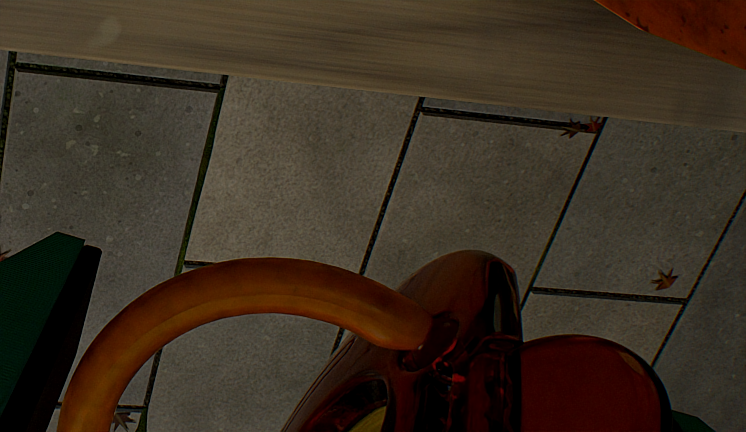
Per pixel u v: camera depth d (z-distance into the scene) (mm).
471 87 336
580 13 326
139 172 1319
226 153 1320
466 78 334
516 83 337
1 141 1280
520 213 1420
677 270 1506
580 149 1378
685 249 1488
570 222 1439
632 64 338
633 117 349
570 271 1484
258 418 1561
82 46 313
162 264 1396
